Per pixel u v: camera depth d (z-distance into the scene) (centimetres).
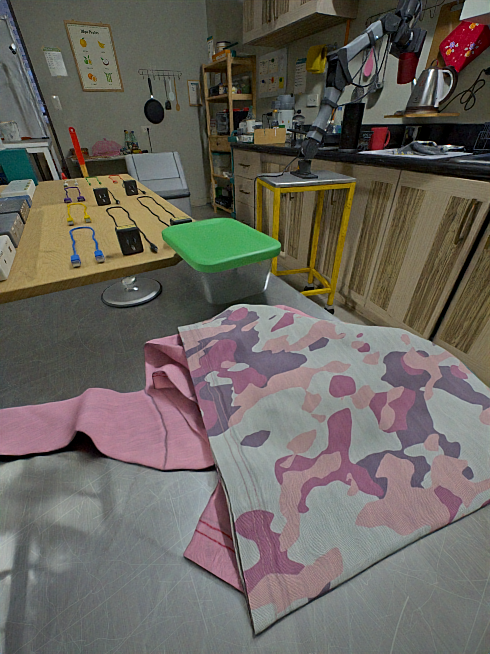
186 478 19.8
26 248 58.1
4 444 21.6
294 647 13.3
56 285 46.0
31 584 15.4
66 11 267.6
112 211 81.4
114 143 325.7
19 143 201.7
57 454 21.4
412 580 15.1
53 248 57.8
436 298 122.1
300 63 222.5
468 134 142.3
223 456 19.5
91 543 16.8
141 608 14.5
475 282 110.9
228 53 253.5
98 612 14.4
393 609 14.3
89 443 22.1
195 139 373.3
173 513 18.0
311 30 196.0
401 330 27.2
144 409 24.3
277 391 22.8
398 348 25.7
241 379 24.1
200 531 16.9
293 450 20.3
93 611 14.5
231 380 24.2
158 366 28.6
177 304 38.8
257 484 17.8
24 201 79.4
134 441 21.8
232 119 282.4
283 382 23.3
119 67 304.2
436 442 20.7
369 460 20.0
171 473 20.1
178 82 334.4
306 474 19.3
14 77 267.9
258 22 205.8
